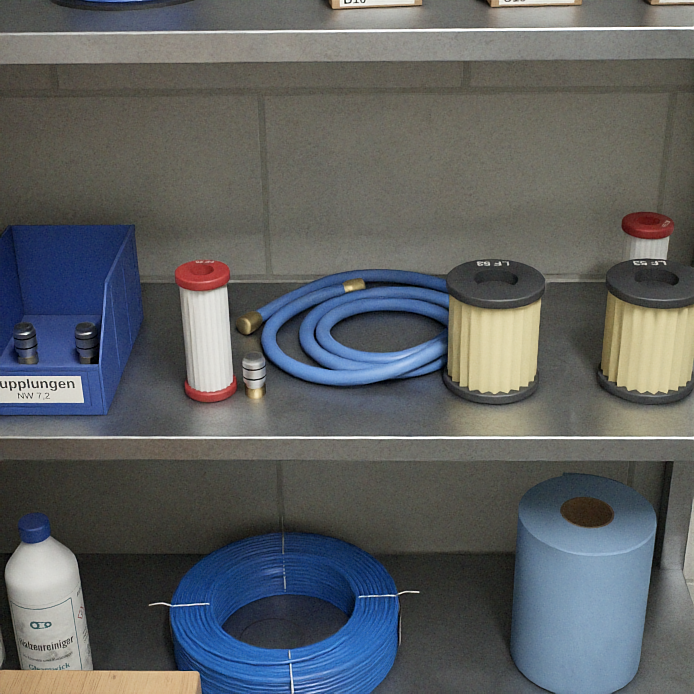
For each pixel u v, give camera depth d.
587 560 1.447
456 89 1.497
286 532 1.747
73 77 1.500
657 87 1.490
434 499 1.780
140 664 1.614
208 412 1.322
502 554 1.823
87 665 1.572
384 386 1.366
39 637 1.509
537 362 1.409
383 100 1.504
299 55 1.088
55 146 1.542
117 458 1.294
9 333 1.461
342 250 1.599
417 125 1.518
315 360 1.408
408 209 1.570
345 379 1.353
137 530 1.819
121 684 1.132
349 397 1.346
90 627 1.679
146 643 1.649
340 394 1.352
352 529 1.809
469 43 1.080
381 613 1.594
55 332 1.479
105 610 1.709
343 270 1.612
